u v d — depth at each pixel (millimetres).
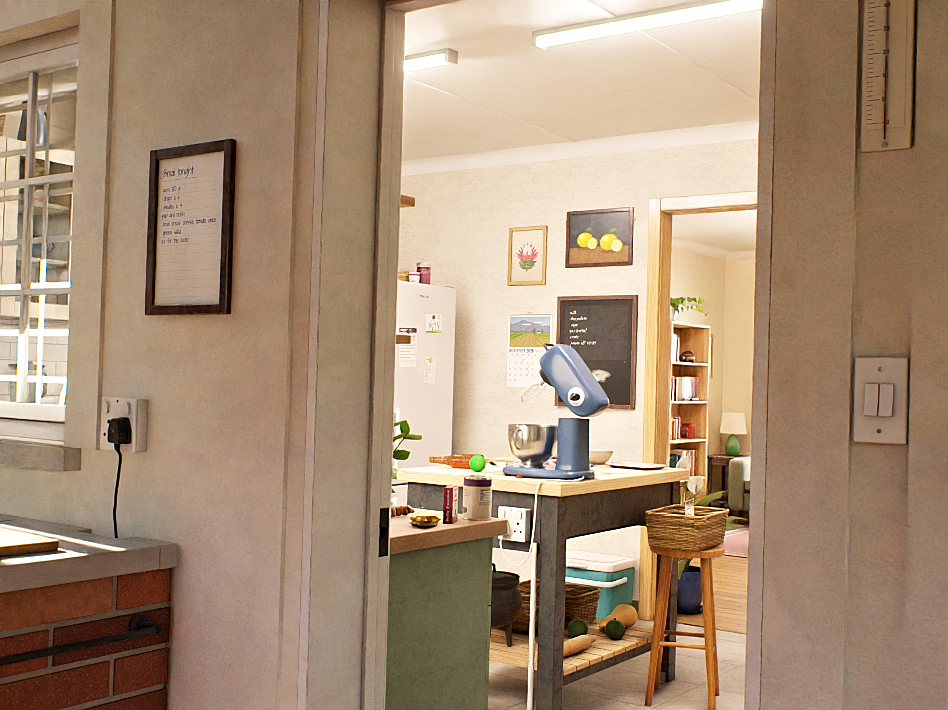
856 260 1536
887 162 1516
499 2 3936
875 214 1523
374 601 2256
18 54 2860
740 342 11064
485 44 4437
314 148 2149
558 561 3949
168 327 2385
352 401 2209
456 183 6744
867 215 1529
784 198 1599
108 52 2520
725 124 5663
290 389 2165
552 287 6321
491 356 6552
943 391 1453
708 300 10852
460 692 2748
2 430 2846
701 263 10708
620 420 6040
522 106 5428
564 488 3918
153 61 2444
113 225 2508
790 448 1582
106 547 2238
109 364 2500
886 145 1506
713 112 5434
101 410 2449
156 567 2279
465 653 2763
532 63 4684
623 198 6073
